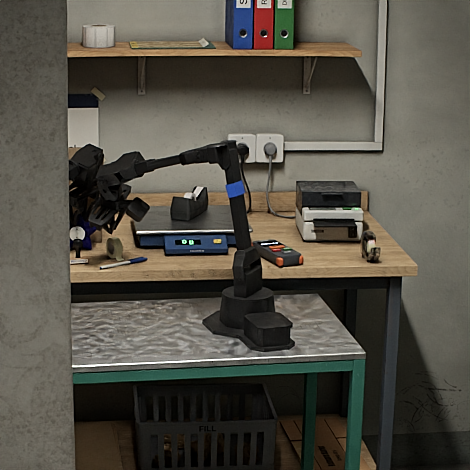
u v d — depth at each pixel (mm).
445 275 4223
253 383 4060
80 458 3866
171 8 3867
